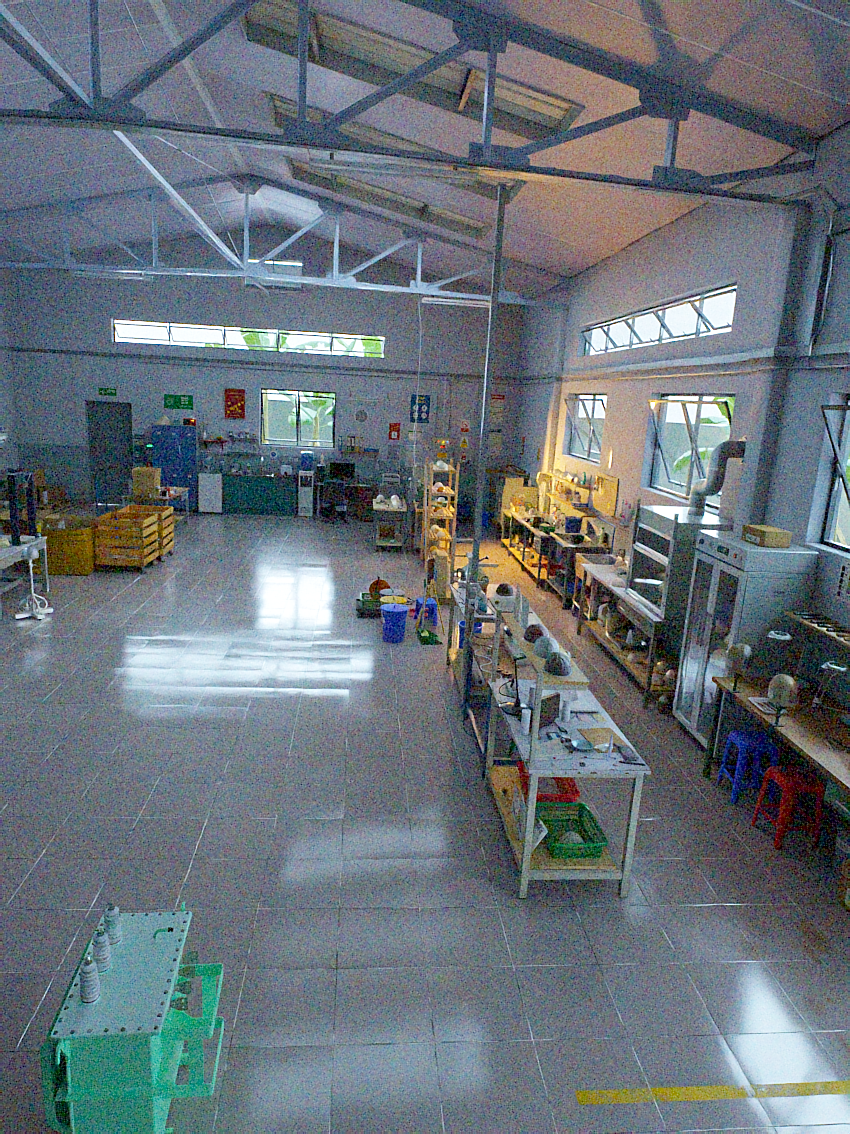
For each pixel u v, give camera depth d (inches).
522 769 196.45
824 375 210.30
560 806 183.22
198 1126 105.81
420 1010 128.40
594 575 320.61
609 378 390.62
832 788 159.13
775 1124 111.02
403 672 285.83
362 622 345.45
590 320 431.55
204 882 158.34
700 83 204.87
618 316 395.02
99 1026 93.63
